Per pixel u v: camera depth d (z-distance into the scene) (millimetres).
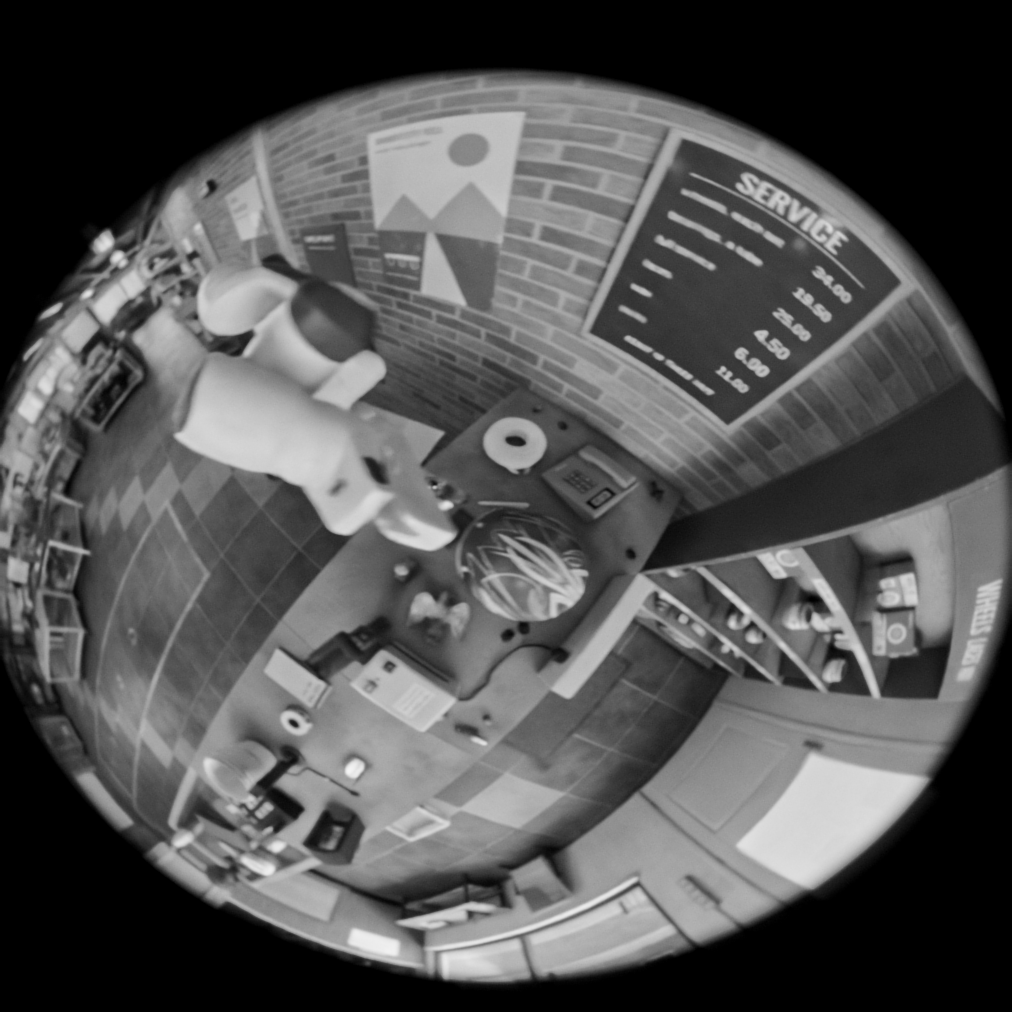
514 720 640
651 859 591
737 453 608
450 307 741
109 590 1124
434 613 663
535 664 691
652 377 603
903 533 264
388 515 252
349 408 585
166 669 1122
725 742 1154
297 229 485
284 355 169
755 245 157
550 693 1512
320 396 495
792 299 200
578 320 577
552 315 600
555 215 312
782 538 435
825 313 169
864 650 351
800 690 958
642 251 306
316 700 579
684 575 1025
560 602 527
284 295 165
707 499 828
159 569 1347
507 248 449
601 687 1547
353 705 603
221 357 115
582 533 801
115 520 1321
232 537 1535
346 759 544
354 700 608
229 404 125
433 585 721
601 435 904
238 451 150
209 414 118
